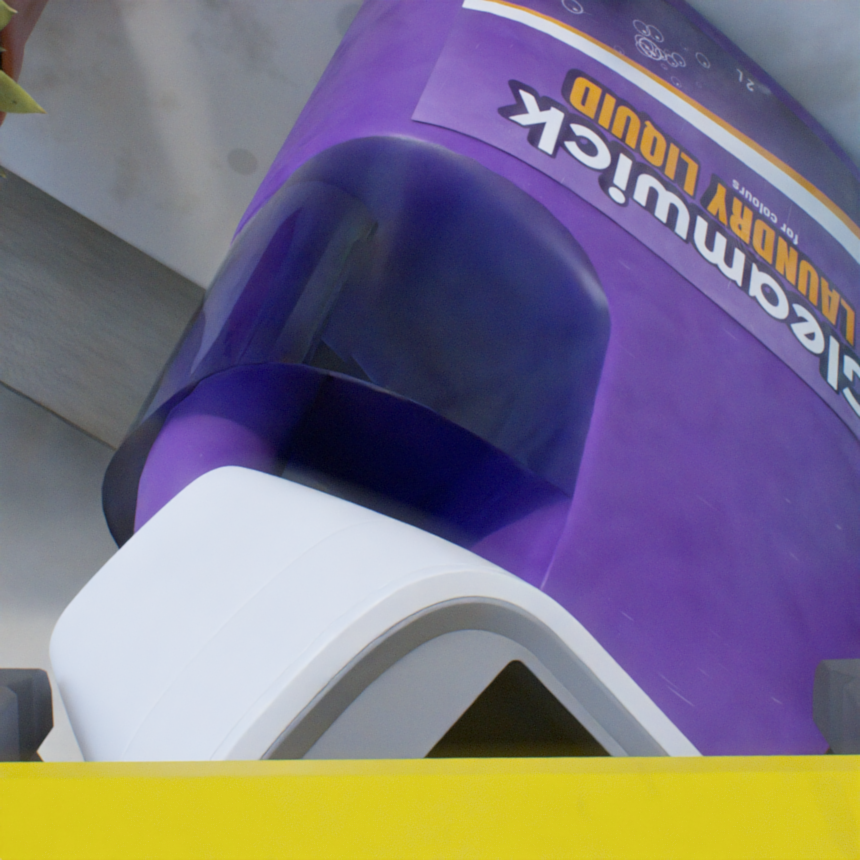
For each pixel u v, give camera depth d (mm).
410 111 319
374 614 114
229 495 142
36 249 553
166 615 130
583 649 119
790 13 402
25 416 498
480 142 315
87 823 79
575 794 82
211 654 121
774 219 363
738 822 78
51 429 500
